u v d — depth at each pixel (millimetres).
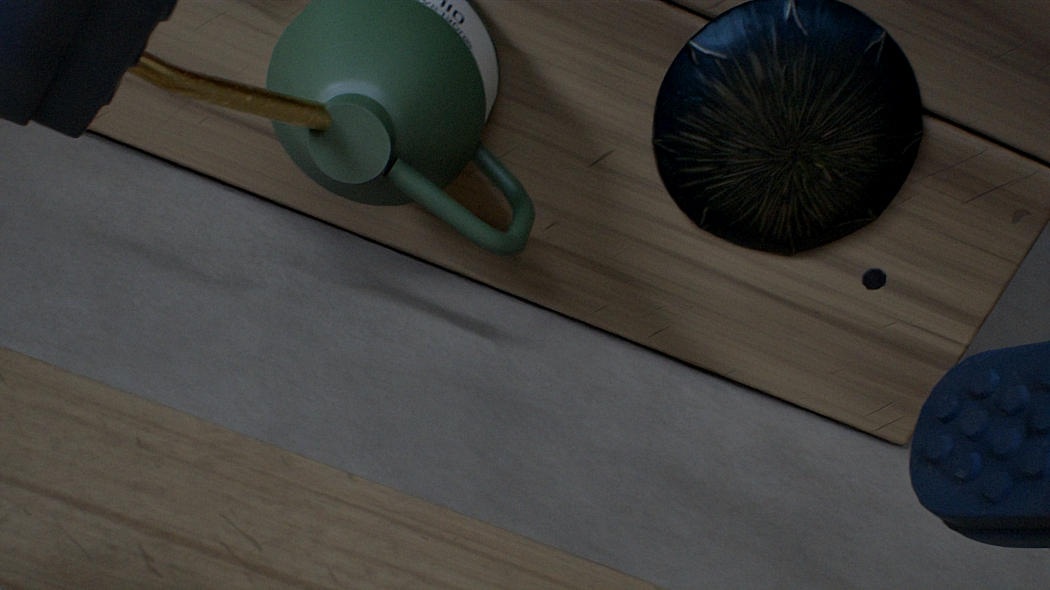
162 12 68
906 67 578
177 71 449
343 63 518
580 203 626
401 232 641
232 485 440
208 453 449
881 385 664
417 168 542
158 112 618
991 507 121
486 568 456
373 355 577
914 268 630
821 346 656
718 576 543
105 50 74
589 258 640
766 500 603
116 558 396
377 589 427
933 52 577
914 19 570
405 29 525
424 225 638
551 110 603
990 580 621
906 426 676
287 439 510
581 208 627
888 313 643
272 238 624
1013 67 577
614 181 619
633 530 546
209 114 617
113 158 627
